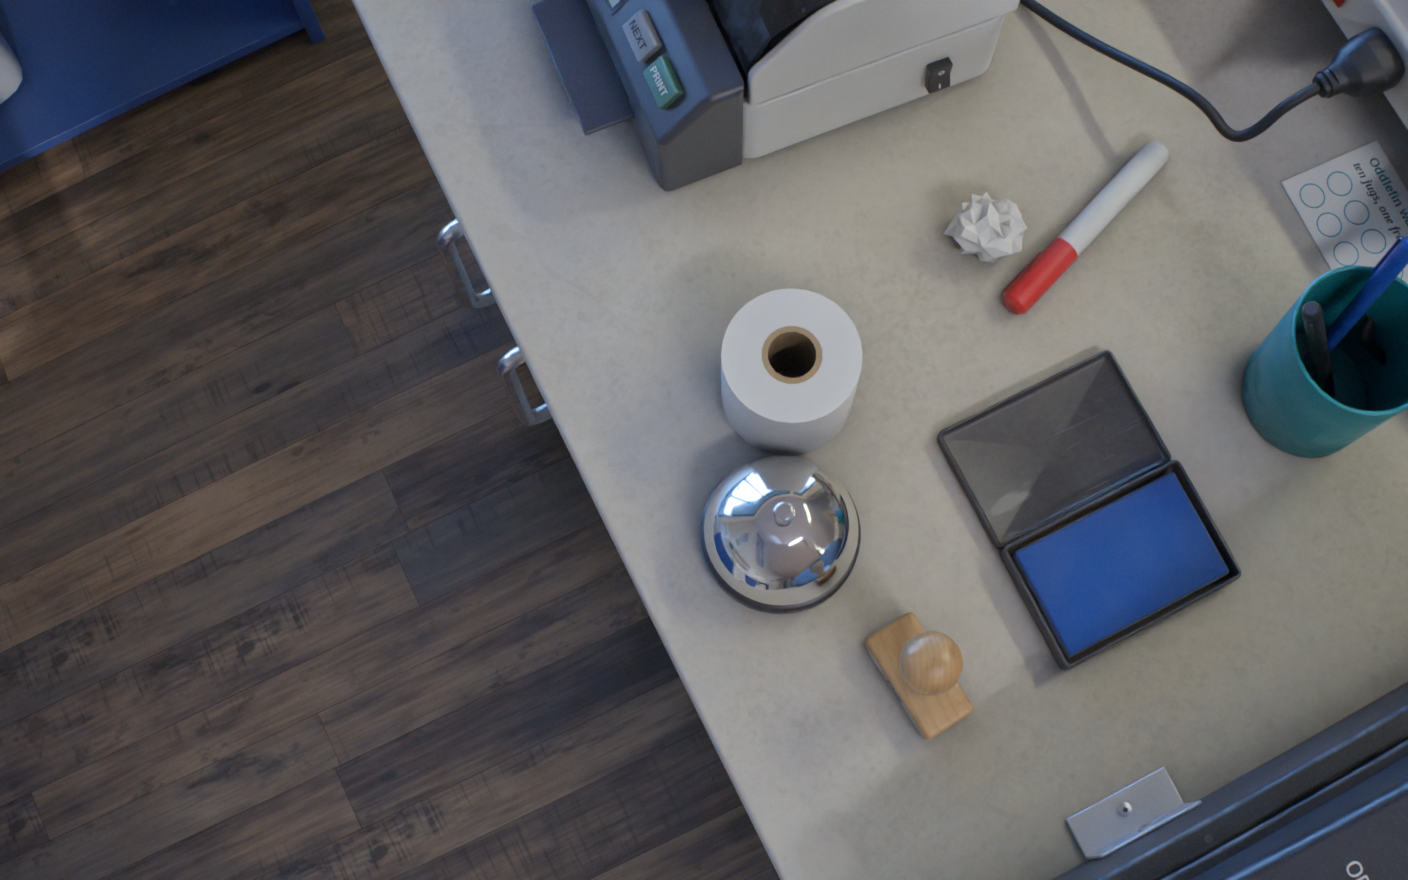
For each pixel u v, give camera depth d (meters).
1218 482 0.889
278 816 1.732
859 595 0.876
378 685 1.768
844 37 0.831
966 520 0.886
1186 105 0.948
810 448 0.889
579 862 1.716
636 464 0.897
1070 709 0.858
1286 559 0.877
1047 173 0.937
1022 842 0.841
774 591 0.845
